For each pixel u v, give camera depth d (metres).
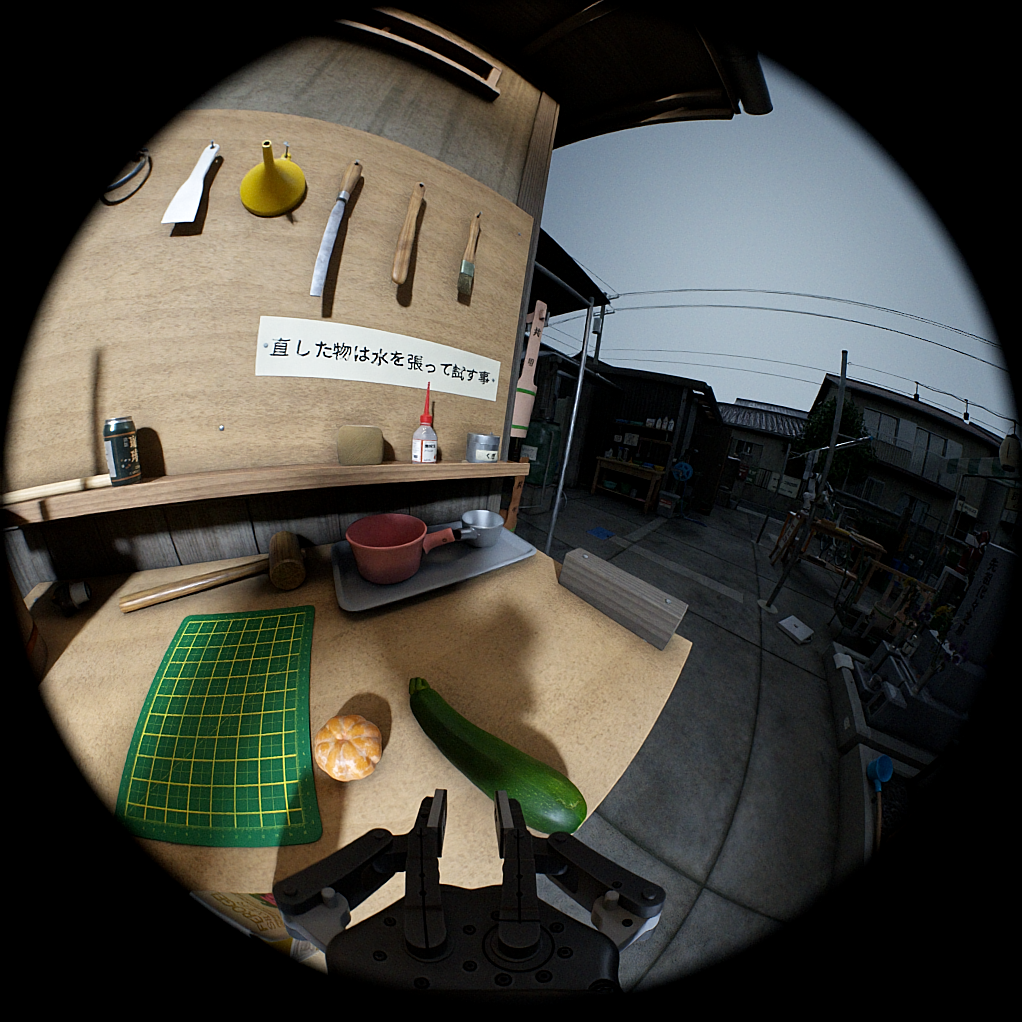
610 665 0.282
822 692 0.644
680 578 1.951
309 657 0.216
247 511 0.333
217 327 0.194
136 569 0.175
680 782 0.497
